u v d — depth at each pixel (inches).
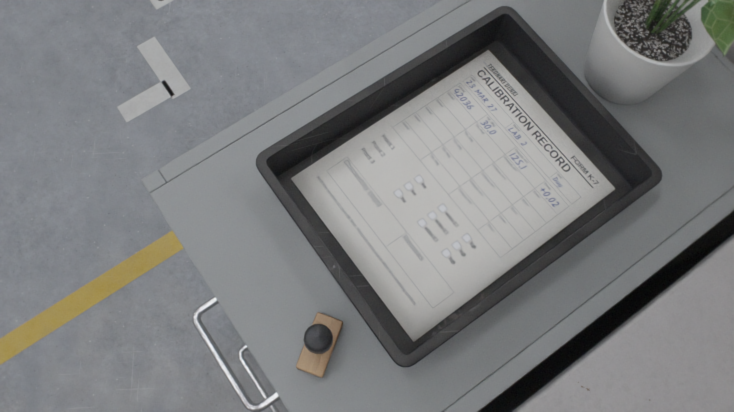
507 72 29.55
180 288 54.80
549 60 27.84
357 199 27.32
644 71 25.85
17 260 55.31
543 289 26.38
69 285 54.67
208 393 51.96
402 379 25.07
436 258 26.52
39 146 58.95
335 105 29.02
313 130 26.44
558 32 30.59
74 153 58.78
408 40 30.25
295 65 62.32
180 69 61.93
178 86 61.29
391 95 28.34
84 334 53.32
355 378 25.05
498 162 28.02
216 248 26.69
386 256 26.51
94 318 53.78
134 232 56.37
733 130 29.03
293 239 26.88
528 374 44.18
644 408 24.11
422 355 23.46
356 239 26.73
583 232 25.16
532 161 28.07
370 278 26.19
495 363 25.34
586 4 31.17
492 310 26.05
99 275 55.02
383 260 26.45
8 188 57.51
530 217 27.20
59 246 55.80
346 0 64.98
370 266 26.35
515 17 28.46
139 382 52.13
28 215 56.69
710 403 24.21
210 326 53.77
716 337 25.06
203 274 26.31
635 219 27.49
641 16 26.65
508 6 28.66
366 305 24.03
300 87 29.30
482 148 28.23
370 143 28.20
